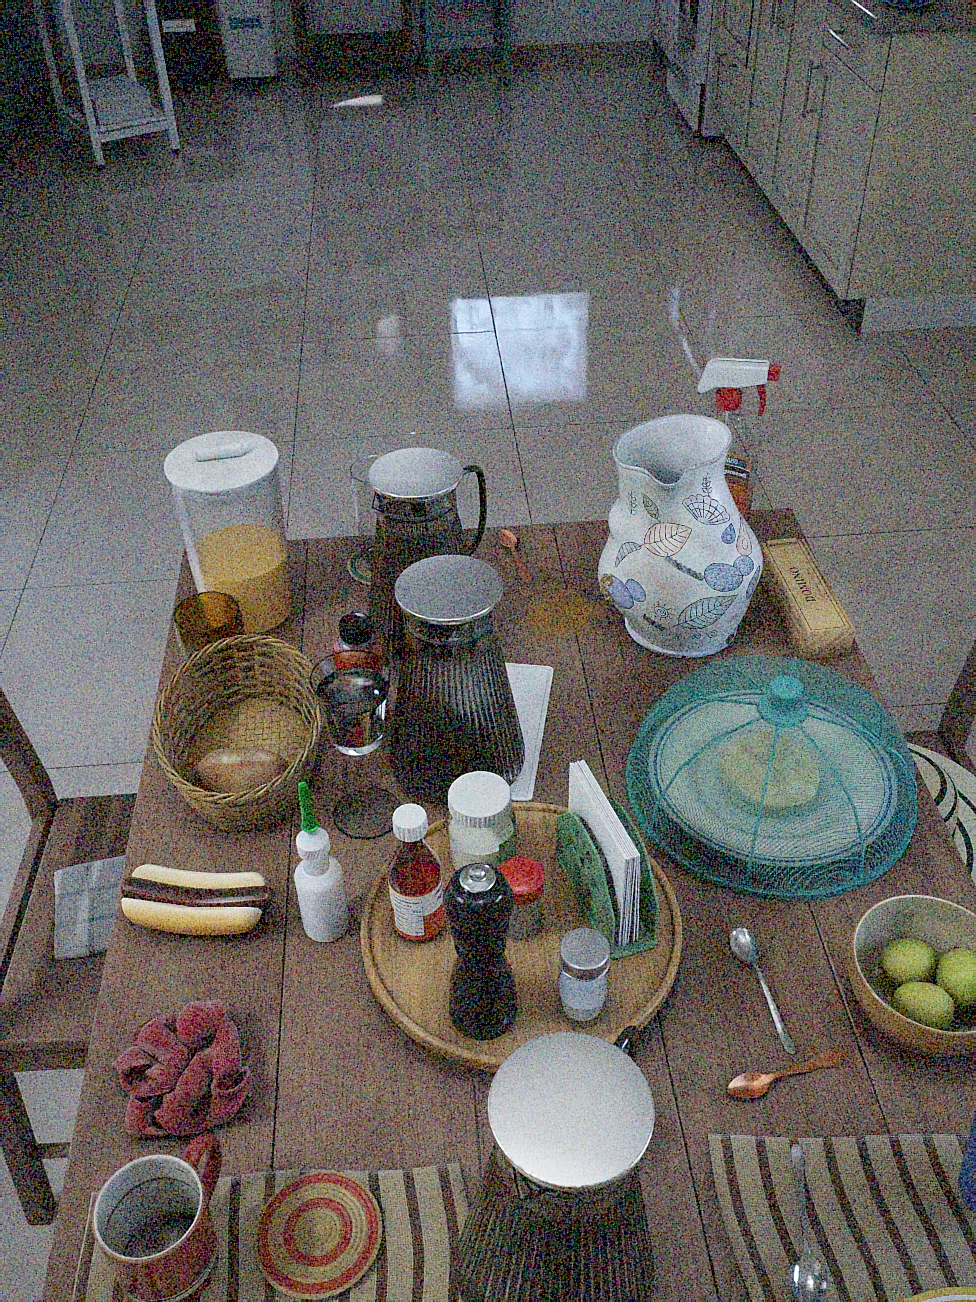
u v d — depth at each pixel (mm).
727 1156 998
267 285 4157
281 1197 974
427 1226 959
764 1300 911
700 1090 1047
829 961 1147
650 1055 1073
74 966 1513
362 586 1604
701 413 3434
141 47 6054
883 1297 914
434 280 4162
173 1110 1005
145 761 1364
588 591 1587
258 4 5715
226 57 5861
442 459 1384
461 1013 1039
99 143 5010
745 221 4513
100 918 1562
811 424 3376
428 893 1088
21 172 5073
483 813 1130
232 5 5705
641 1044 1082
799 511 3050
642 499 1370
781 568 1549
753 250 4306
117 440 3381
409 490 1334
